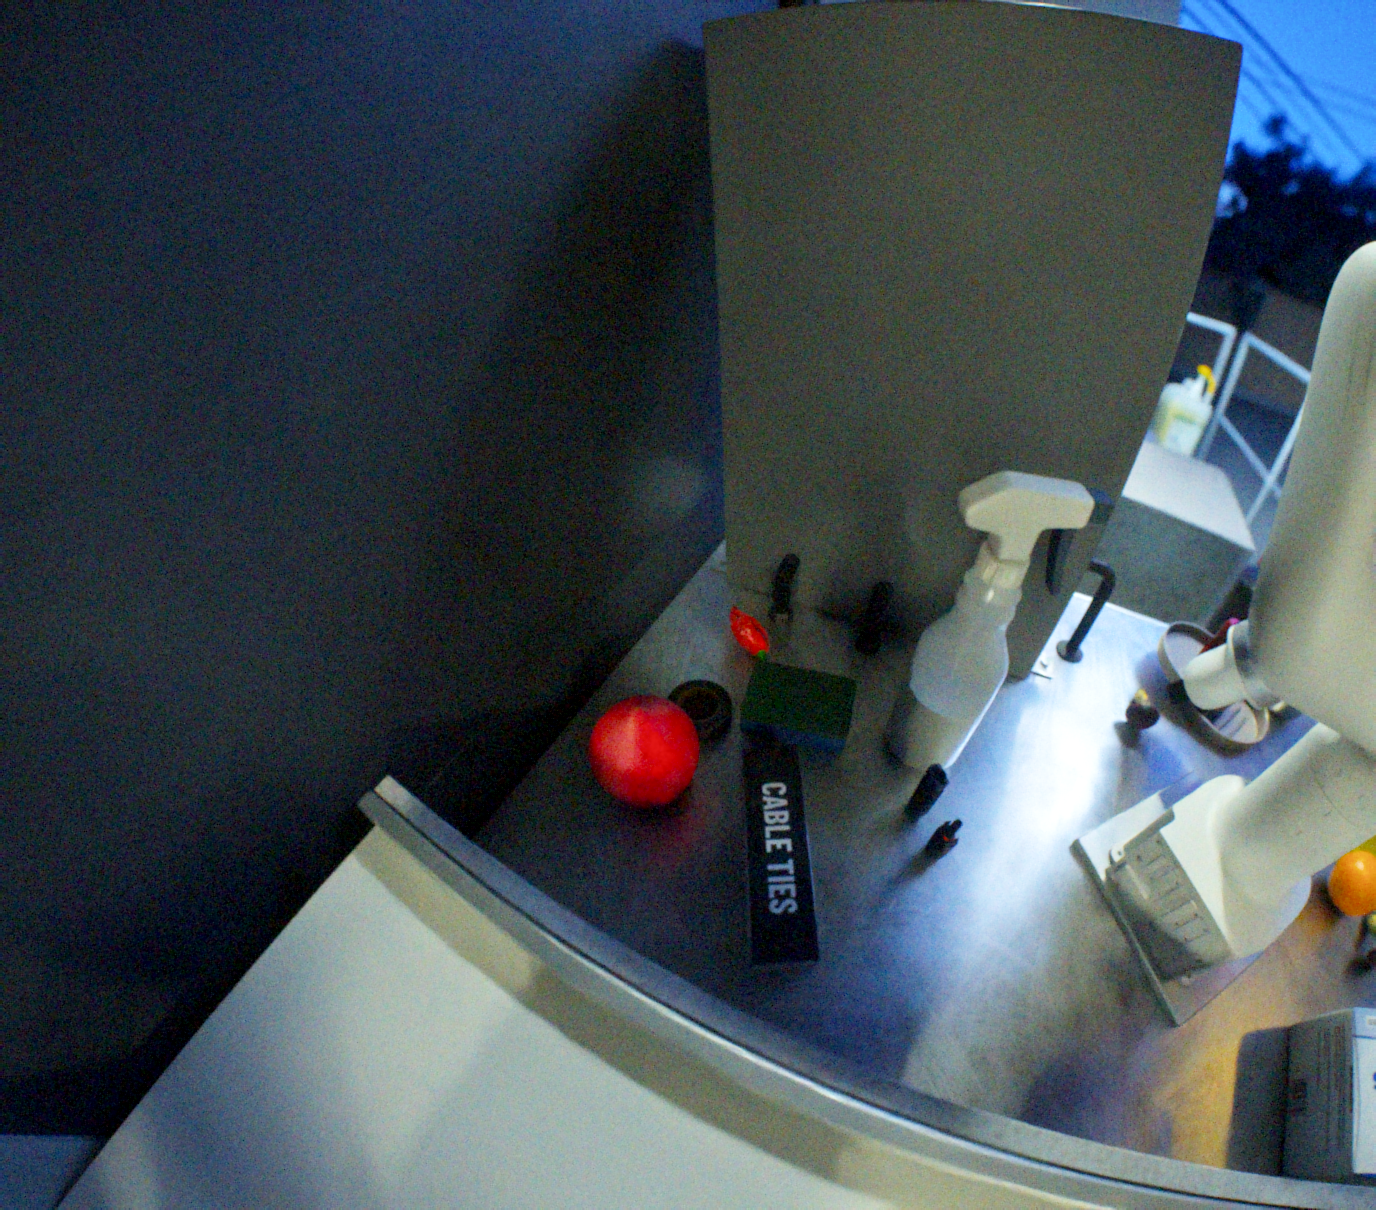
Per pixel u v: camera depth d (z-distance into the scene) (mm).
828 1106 137
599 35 210
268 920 266
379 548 270
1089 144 191
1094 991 258
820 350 380
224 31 82
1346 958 195
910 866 355
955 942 307
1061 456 328
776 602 541
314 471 215
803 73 243
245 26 86
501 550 369
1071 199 219
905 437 390
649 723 356
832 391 398
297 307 171
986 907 322
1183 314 220
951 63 199
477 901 203
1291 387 5038
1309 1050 153
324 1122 139
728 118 286
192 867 205
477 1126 147
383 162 167
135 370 123
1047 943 292
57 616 123
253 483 188
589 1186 131
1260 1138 137
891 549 465
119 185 87
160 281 117
